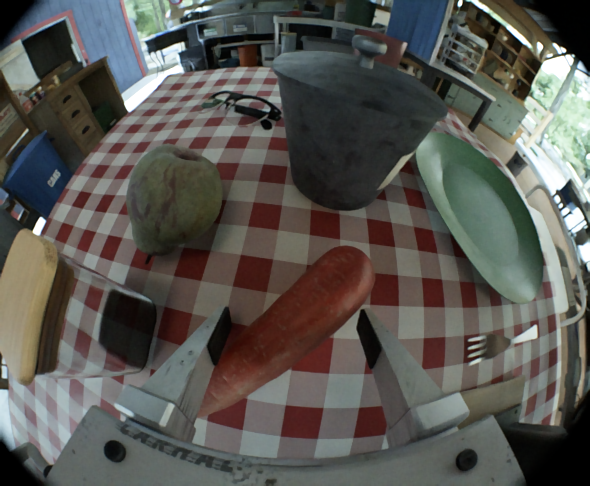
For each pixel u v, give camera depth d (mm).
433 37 507
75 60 1725
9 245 461
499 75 1392
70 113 751
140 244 120
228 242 154
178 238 114
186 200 105
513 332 107
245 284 139
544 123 1453
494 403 72
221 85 297
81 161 1099
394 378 59
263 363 85
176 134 227
